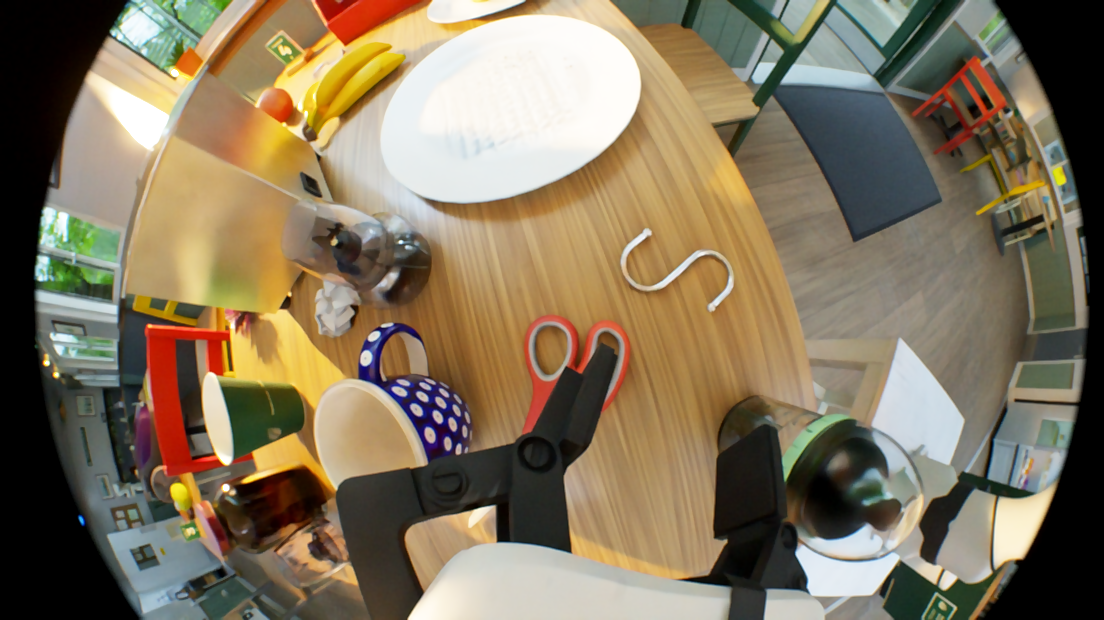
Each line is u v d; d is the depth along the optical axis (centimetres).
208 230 11.5
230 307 17.4
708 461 19.1
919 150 81.1
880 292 81.7
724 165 21.5
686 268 21.0
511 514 5.2
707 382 19.9
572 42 23.9
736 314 20.2
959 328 66.8
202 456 49.2
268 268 19.6
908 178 82.0
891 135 85.5
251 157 13.1
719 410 19.5
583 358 20.2
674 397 20.1
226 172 10.5
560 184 22.9
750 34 70.4
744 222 20.8
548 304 21.9
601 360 8.9
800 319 86.8
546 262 22.3
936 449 17.4
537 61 24.3
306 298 25.2
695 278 20.9
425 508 5.1
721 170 21.5
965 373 61.4
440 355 22.5
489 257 22.9
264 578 100.7
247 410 15.7
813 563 19.6
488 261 22.9
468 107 24.4
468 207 23.7
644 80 23.4
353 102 27.4
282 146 18.8
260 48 28.7
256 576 102.2
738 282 20.4
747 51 80.3
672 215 21.6
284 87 34.8
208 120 8.3
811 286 87.4
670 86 23.0
